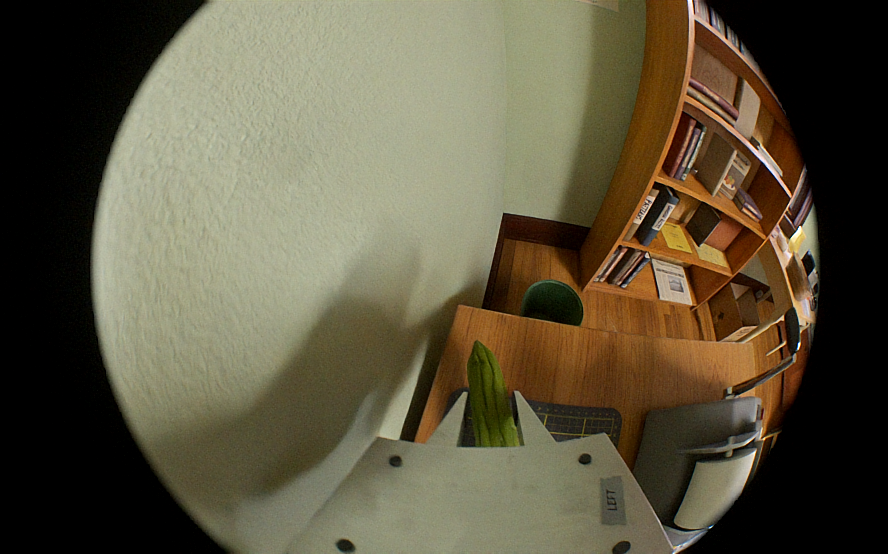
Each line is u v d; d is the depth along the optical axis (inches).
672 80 9.07
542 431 4.33
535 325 10.39
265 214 2.38
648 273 38.32
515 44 19.24
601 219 35.39
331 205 3.70
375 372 6.22
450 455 3.09
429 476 2.55
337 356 4.44
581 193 36.69
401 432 8.97
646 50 10.79
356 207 4.42
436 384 9.32
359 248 4.80
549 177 36.54
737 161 10.38
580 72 19.51
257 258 2.37
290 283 3.06
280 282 2.85
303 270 3.32
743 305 23.86
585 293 41.82
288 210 2.78
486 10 9.35
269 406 2.48
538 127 29.45
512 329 10.44
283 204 2.66
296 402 3.14
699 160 18.39
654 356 8.11
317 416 3.69
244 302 2.20
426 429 8.11
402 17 3.27
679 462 2.64
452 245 12.41
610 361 8.63
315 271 3.60
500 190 34.58
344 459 4.52
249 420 1.98
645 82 14.35
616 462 2.02
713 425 2.42
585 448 2.65
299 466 2.81
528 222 46.58
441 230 10.16
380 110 4.22
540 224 45.91
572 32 14.78
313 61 2.07
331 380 4.24
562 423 7.40
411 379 9.43
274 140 2.15
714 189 14.65
